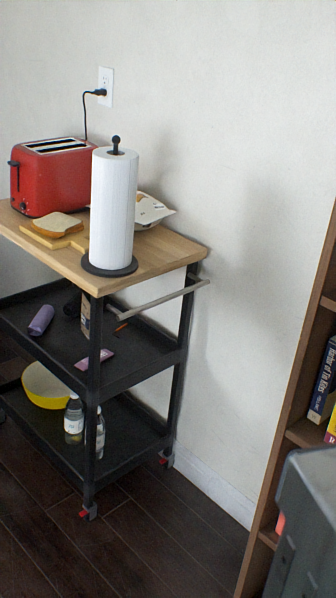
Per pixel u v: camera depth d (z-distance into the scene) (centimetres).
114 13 166.3
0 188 245.7
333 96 125.0
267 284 153.6
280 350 156.9
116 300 206.8
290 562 37.2
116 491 196.2
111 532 181.9
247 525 186.8
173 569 172.7
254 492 181.7
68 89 192.0
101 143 187.5
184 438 200.7
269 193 144.7
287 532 37.6
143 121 170.3
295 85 130.9
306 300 145.8
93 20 173.6
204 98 151.1
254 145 143.8
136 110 171.1
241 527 187.9
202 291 172.7
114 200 135.0
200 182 160.7
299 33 126.6
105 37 171.9
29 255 244.0
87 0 173.0
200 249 161.9
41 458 206.0
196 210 164.9
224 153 151.5
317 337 113.9
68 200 171.5
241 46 138.3
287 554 37.4
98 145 188.9
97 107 183.8
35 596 161.7
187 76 153.2
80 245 153.6
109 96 177.3
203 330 177.4
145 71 163.9
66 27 183.7
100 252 142.2
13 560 170.6
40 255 153.0
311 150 132.6
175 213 171.6
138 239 164.1
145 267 149.4
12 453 206.8
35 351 174.4
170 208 172.5
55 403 200.3
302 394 121.3
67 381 165.0
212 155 154.7
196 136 156.9
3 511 185.2
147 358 179.3
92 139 190.3
